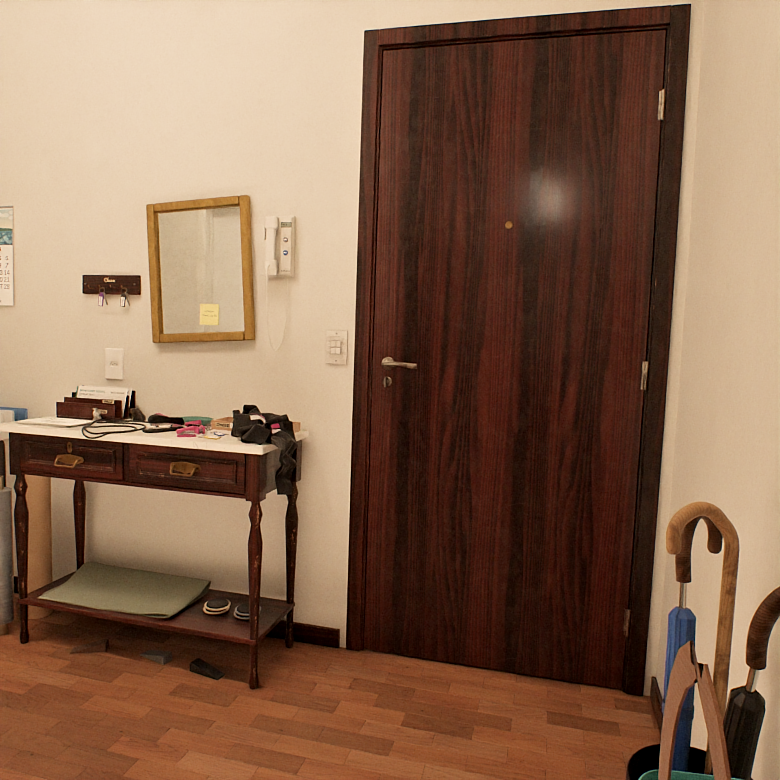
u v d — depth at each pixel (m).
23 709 1.846
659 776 0.449
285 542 2.328
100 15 2.361
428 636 2.219
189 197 2.322
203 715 1.859
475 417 2.120
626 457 2.008
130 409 2.331
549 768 1.678
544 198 2.012
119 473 2.057
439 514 2.176
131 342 2.430
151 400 2.426
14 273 2.545
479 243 2.074
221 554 2.399
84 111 2.408
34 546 2.394
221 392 2.348
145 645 2.258
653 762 1.044
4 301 2.555
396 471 2.203
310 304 2.235
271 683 2.046
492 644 2.163
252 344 2.302
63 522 2.574
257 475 1.933
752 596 1.154
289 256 2.205
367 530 2.257
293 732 1.796
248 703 1.929
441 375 2.138
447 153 2.078
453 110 2.063
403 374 2.171
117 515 2.505
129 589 2.310
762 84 1.257
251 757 1.682
